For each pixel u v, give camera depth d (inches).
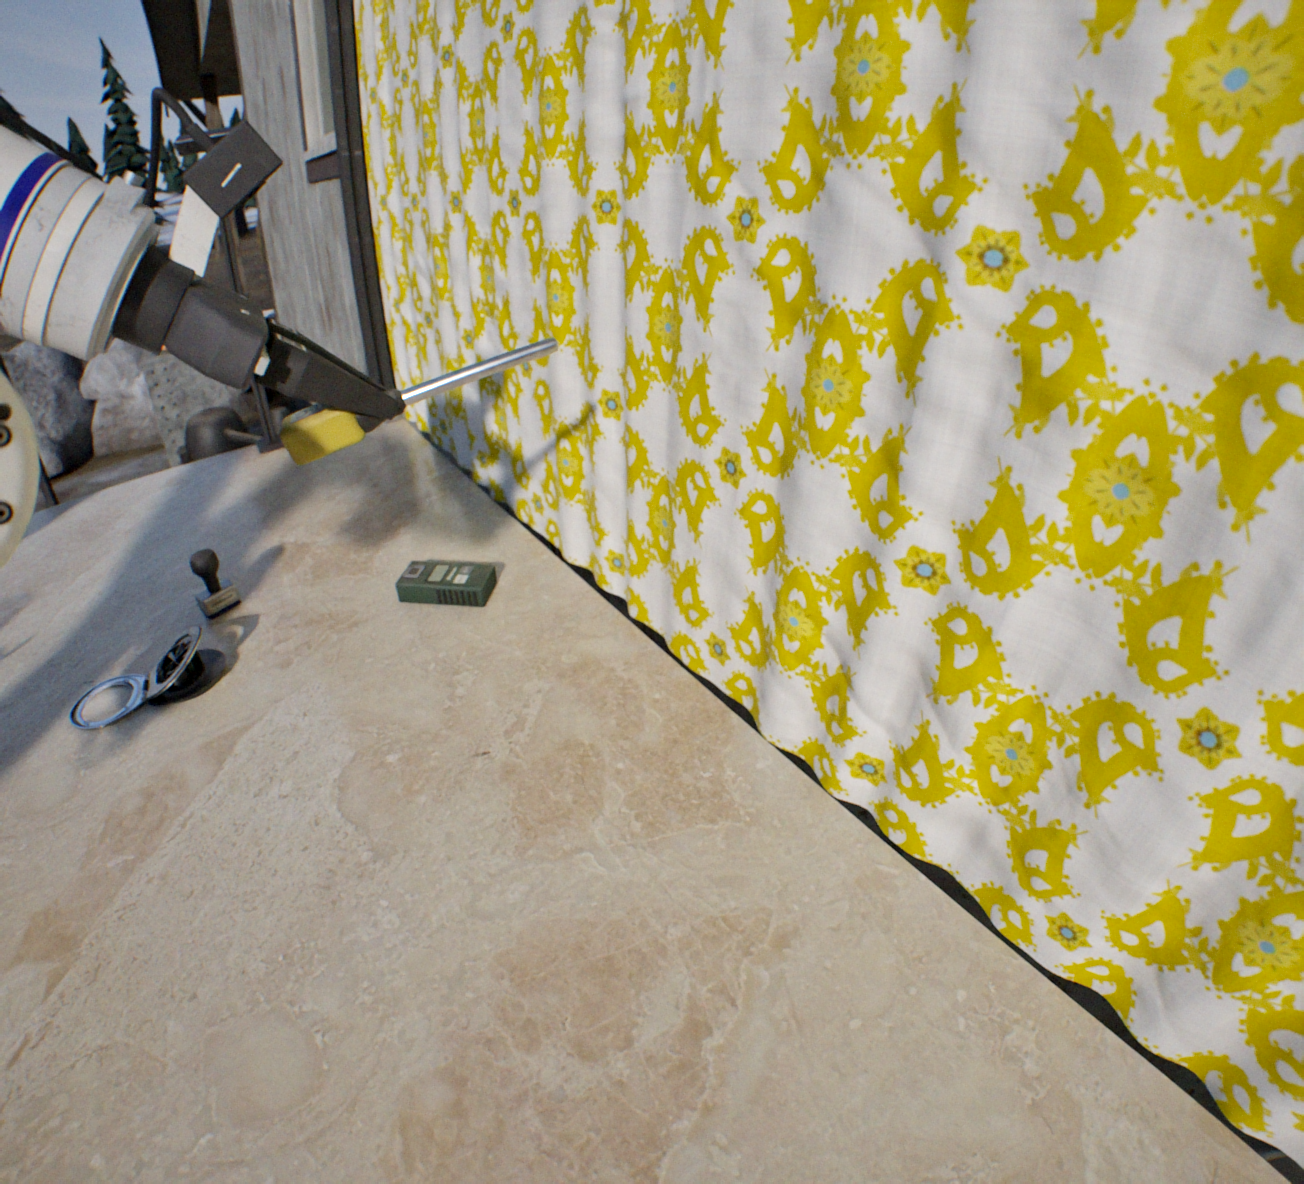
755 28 14.11
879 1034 15.20
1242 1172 11.50
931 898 18.51
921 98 11.82
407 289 42.88
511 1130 13.11
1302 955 10.46
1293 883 10.41
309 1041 14.30
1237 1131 16.63
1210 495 10.27
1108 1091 13.32
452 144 29.87
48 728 22.18
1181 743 11.82
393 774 21.98
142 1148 11.50
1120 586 12.41
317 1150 12.12
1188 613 11.11
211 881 17.79
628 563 28.76
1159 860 12.89
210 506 38.74
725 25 14.66
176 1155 11.49
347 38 36.08
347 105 38.83
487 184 28.06
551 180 23.63
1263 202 7.97
